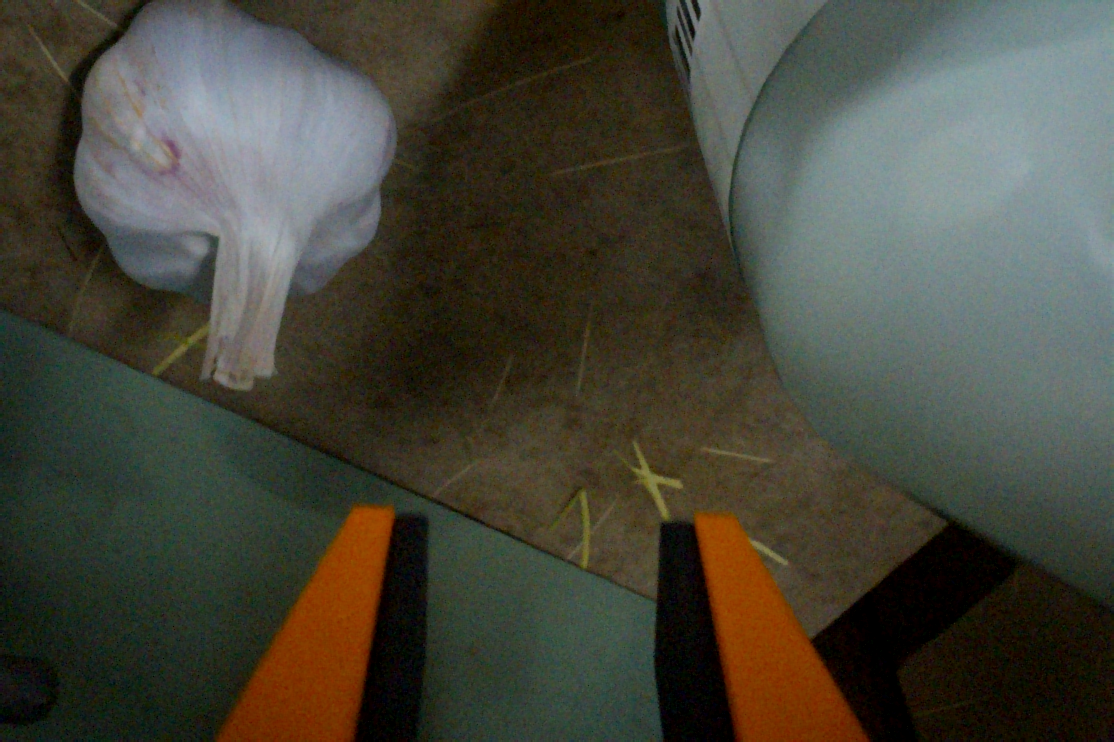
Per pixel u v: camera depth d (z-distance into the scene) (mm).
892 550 411
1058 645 440
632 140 333
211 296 290
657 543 400
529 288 351
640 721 371
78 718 277
